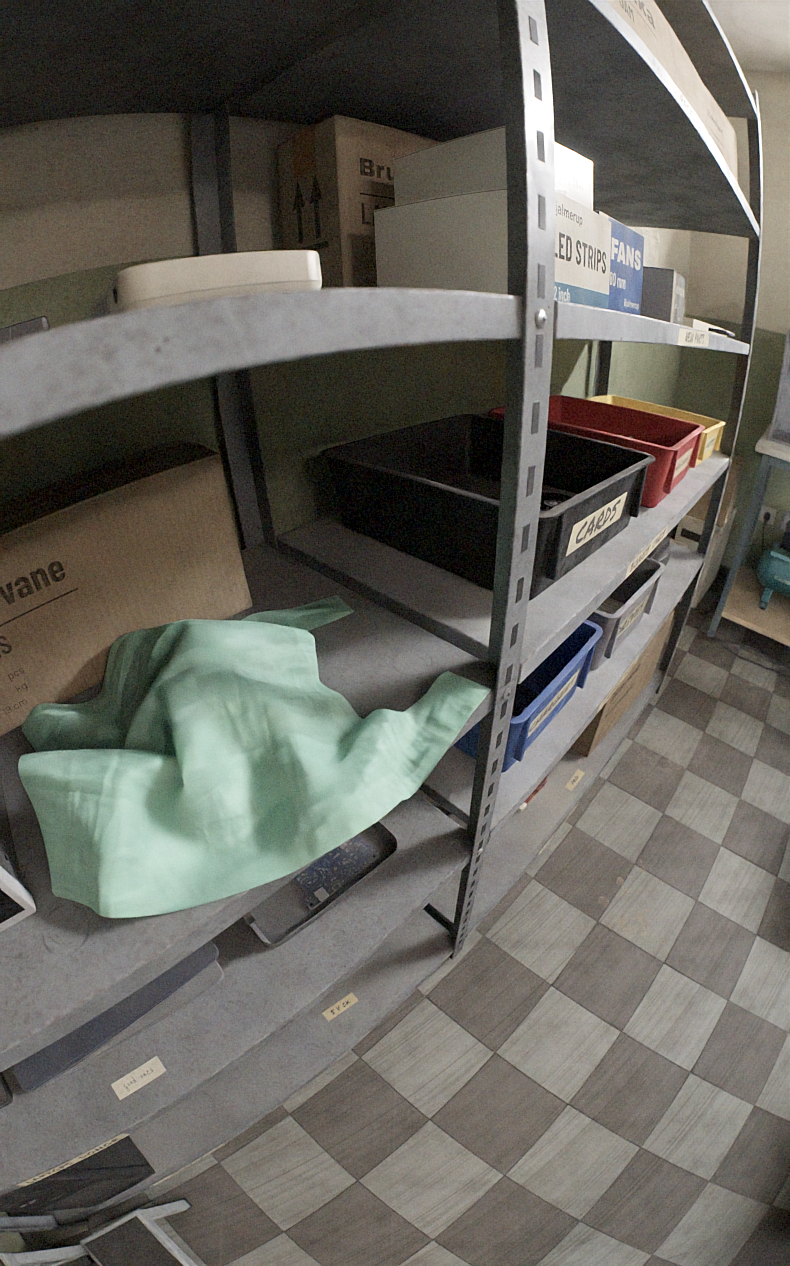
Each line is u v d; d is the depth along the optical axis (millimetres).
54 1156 227
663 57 294
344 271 470
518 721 622
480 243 355
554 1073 695
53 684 412
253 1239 381
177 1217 392
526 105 173
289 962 494
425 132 487
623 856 1118
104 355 120
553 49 237
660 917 960
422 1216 451
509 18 150
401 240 401
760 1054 608
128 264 418
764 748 1343
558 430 818
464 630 508
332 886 572
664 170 515
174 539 455
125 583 434
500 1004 842
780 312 1458
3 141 229
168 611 481
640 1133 542
